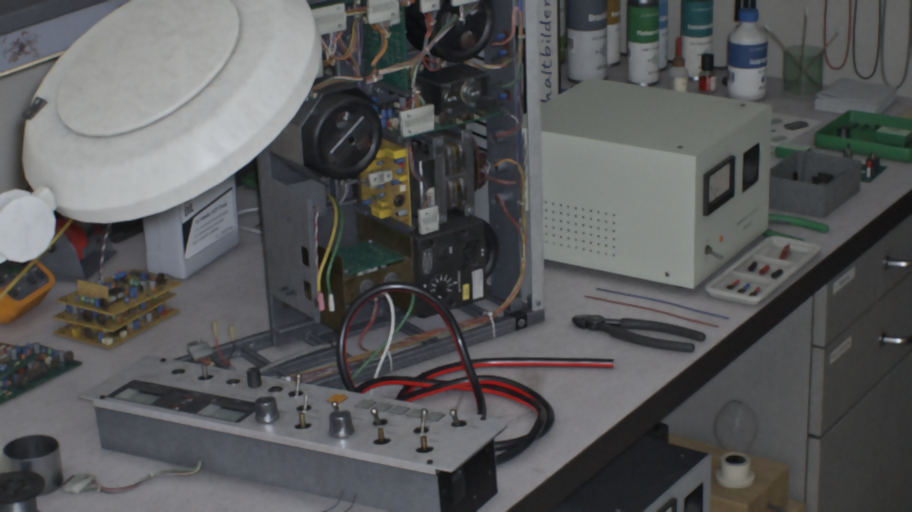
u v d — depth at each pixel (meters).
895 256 2.770
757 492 2.605
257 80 1.232
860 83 3.058
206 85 1.243
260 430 1.923
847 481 2.780
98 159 1.238
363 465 1.868
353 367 2.171
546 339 2.266
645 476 2.391
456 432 1.884
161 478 1.984
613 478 2.389
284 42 1.253
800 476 2.694
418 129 2.138
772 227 2.569
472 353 2.237
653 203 2.349
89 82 1.296
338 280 2.144
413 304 2.205
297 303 2.173
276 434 1.911
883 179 2.724
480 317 2.271
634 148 2.337
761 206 2.499
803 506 2.695
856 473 2.805
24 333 2.327
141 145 1.229
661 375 2.169
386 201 2.190
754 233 2.494
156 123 1.237
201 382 2.044
